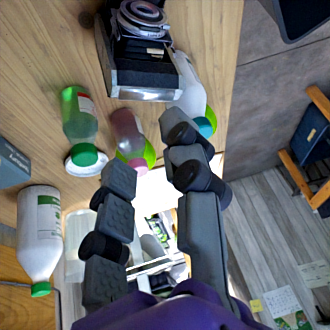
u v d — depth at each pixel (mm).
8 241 690
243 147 2495
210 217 75
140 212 844
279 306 2424
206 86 441
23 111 384
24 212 513
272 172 3089
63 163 513
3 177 427
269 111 2102
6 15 276
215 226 74
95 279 93
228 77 437
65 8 284
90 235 109
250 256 2672
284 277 2535
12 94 355
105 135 476
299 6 928
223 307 56
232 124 2114
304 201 2867
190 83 323
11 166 413
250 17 1342
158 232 1829
